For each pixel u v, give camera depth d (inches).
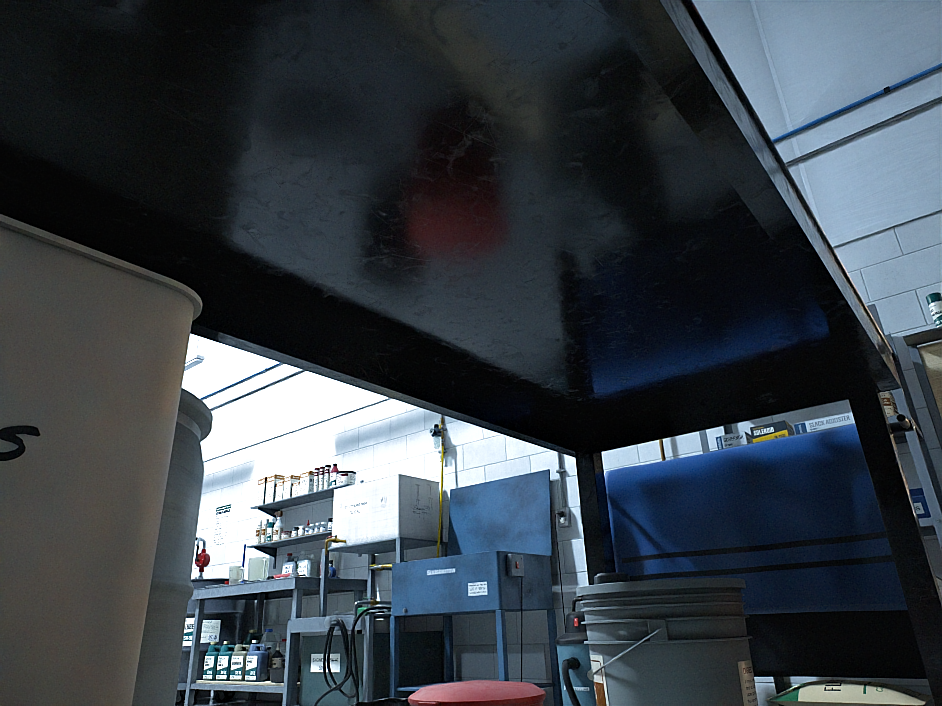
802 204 32.10
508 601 143.19
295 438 253.21
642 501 63.19
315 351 43.60
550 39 22.87
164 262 35.40
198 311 17.60
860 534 51.19
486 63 23.74
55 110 25.07
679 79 20.92
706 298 41.70
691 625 41.96
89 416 14.06
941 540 101.60
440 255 35.76
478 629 174.07
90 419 14.06
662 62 20.26
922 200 133.67
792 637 54.18
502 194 30.94
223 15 21.52
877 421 48.67
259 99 24.93
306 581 187.64
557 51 23.36
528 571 152.05
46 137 26.38
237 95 24.71
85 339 14.43
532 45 23.07
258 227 32.70
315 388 253.97
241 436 279.40
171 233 32.91
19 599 12.21
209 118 25.74
